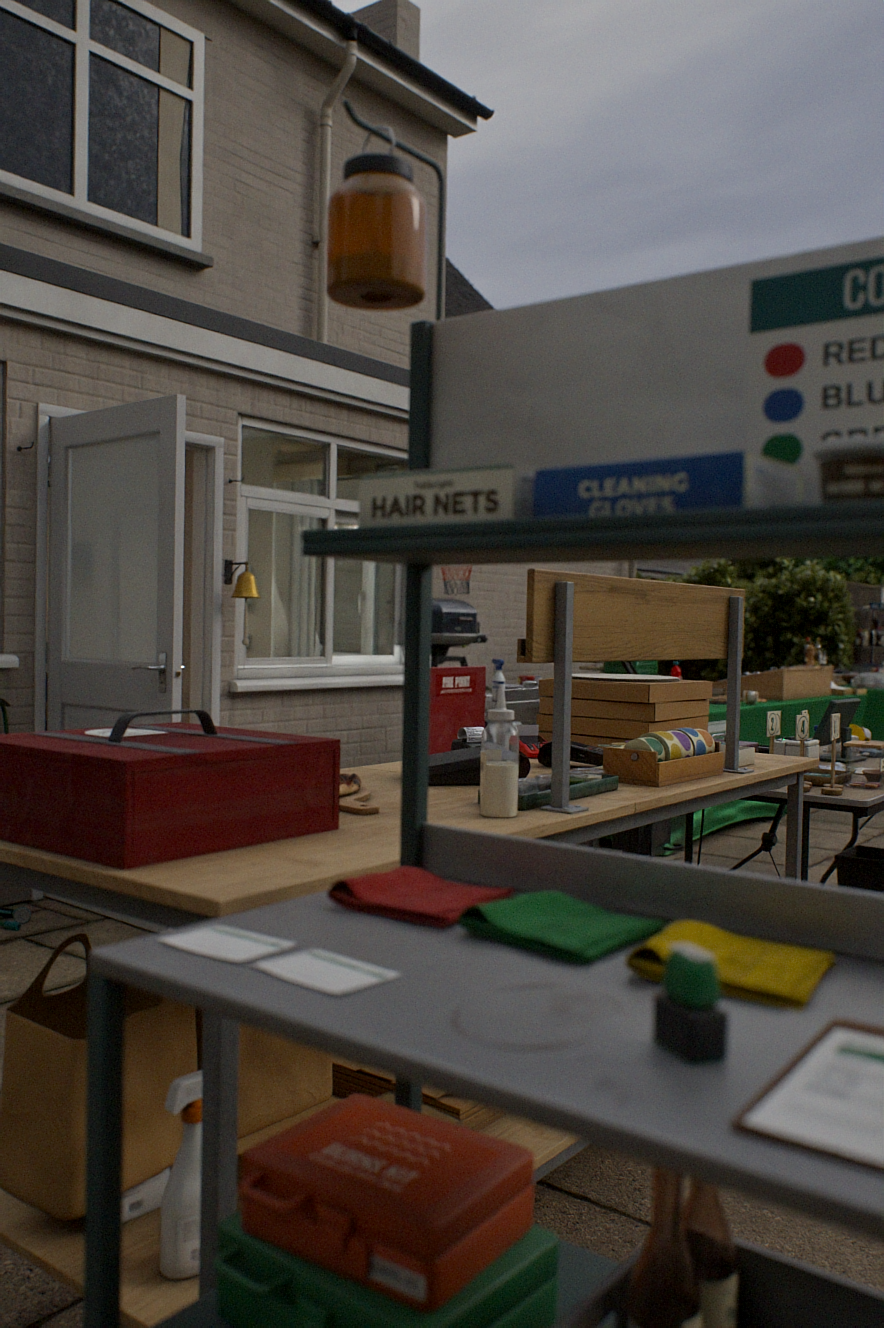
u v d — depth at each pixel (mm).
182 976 927
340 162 7697
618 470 998
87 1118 997
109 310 4845
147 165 6410
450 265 12575
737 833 6639
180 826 1473
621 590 2128
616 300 1169
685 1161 642
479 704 5132
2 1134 1613
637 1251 1013
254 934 1053
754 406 1077
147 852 1433
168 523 4167
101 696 4467
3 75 5692
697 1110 688
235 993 887
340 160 7700
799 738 3150
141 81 6359
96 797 1437
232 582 5537
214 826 1519
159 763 1443
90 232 6140
